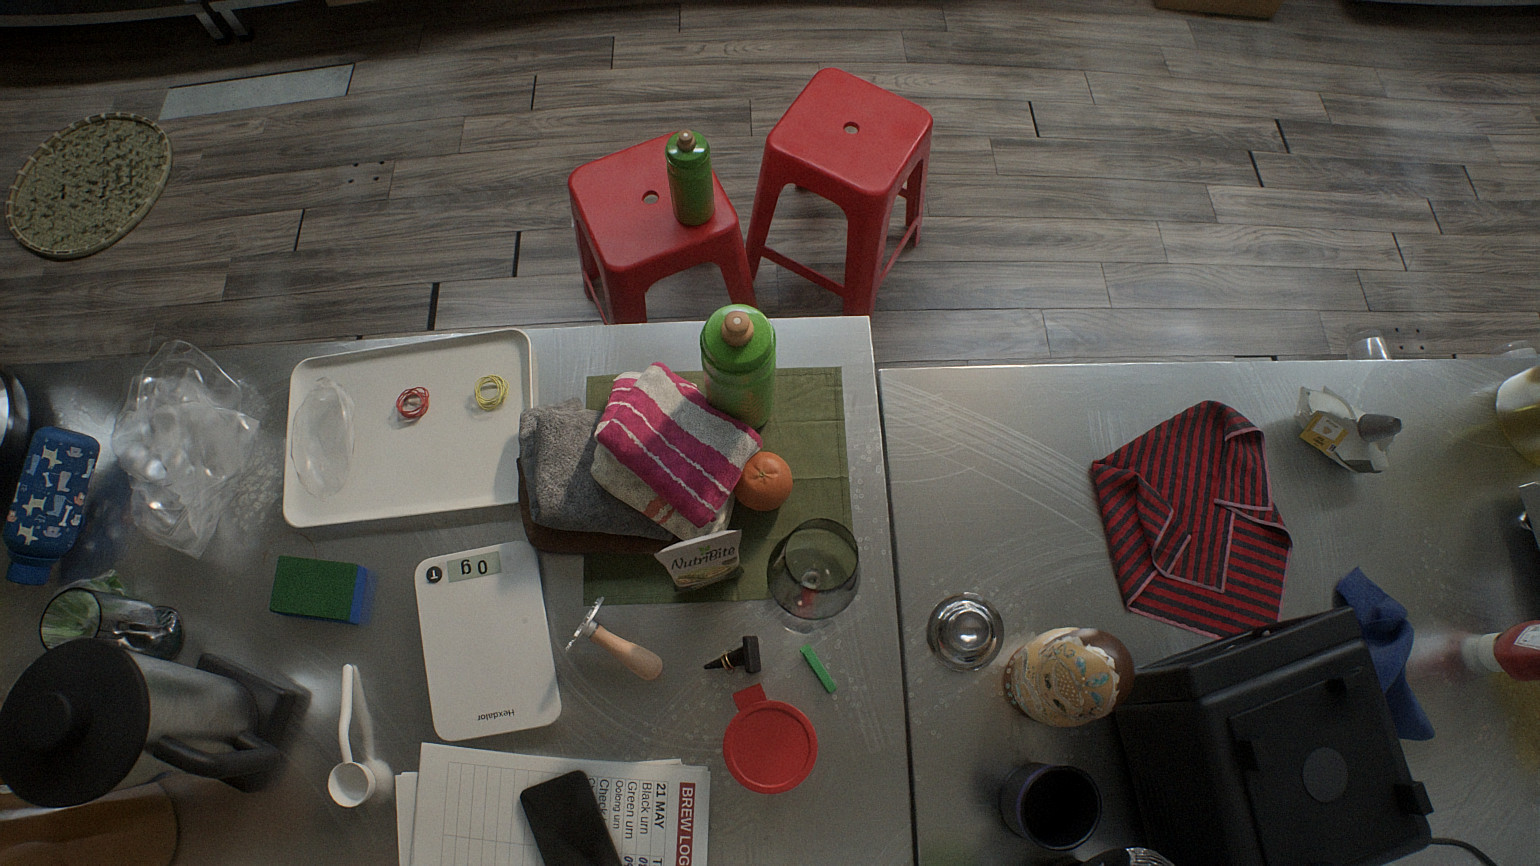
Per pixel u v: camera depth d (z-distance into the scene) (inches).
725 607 33.98
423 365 37.05
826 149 58.37
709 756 31.99
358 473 35.27
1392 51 89.06
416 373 36.91
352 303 73.23
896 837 31.05
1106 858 26.12
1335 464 36.63
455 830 29.77
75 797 21.76
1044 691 28.42
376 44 84.21
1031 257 76.25
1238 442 36.20
